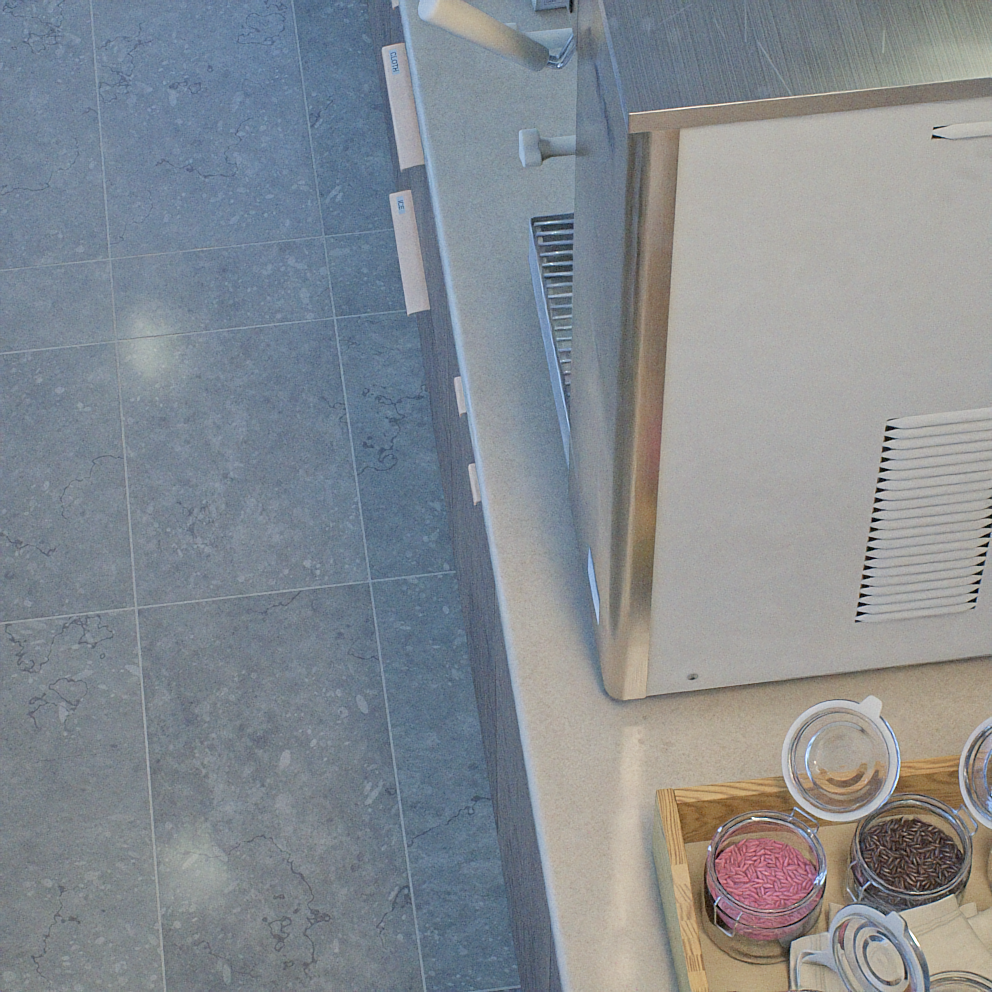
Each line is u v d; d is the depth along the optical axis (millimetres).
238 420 3984
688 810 2451
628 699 2615
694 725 2598
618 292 2185
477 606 3332
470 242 2943
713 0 2064
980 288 2205
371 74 4378
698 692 2619
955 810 2511
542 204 2974
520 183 2991
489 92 3069
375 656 3751
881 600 2516
